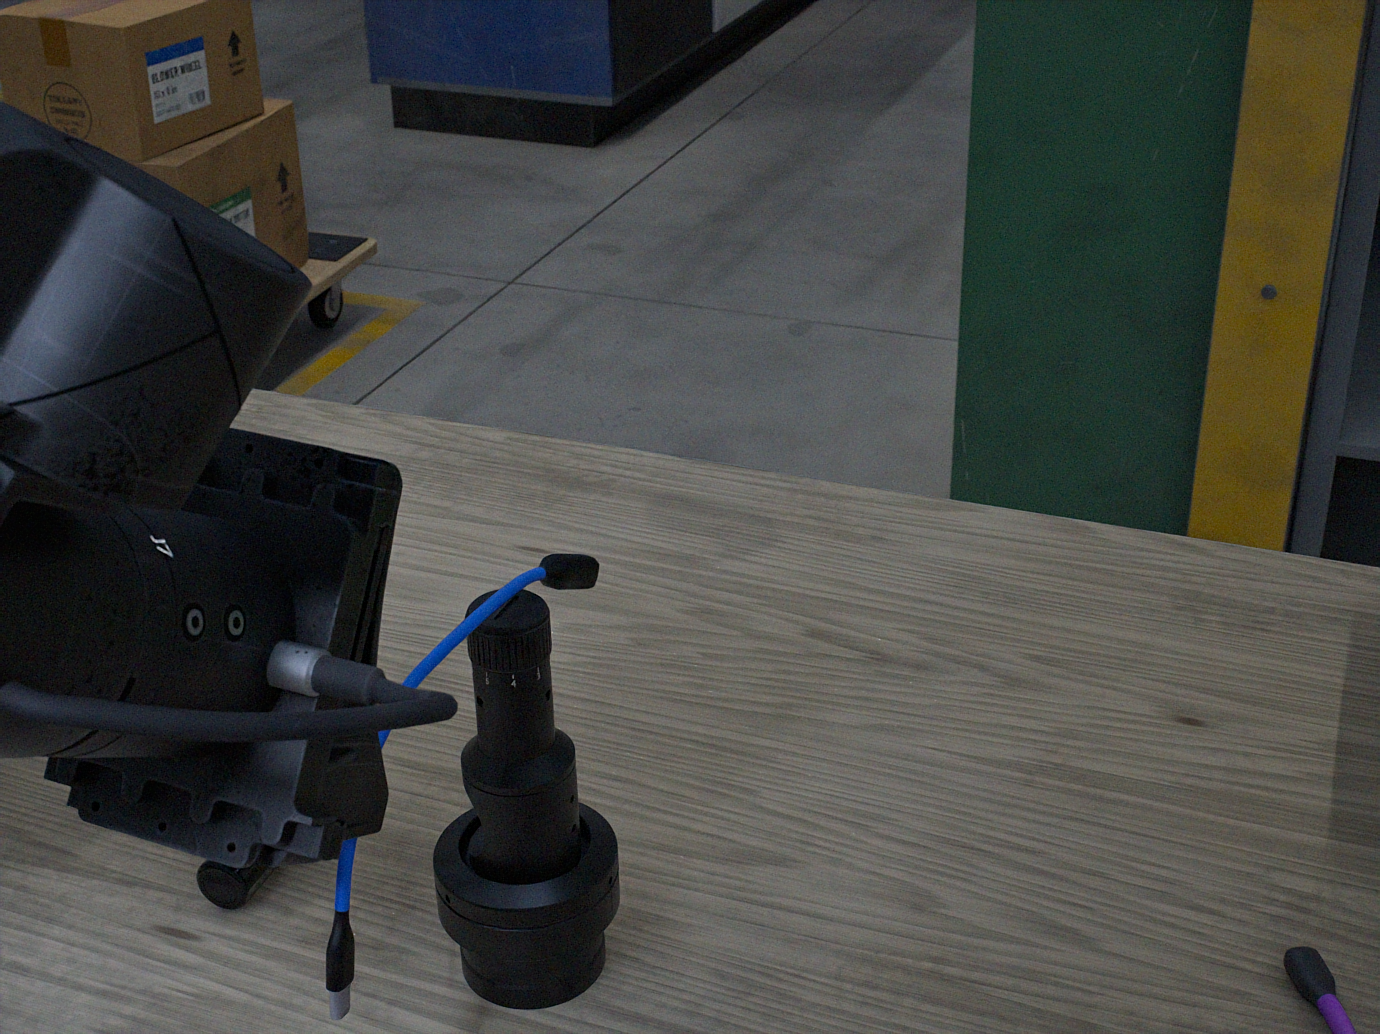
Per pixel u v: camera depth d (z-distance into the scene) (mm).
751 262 3515
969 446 2273
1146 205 2058
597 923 624
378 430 1042
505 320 3281
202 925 676
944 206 3780
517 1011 635
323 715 375
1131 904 678
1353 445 2086
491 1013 634
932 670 817
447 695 406
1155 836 713
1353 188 1959
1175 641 835
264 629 417
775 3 5168
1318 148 1921
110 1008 639
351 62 4862
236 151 2887
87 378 332
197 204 377
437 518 949
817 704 795
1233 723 778
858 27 5104
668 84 4523
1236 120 1981
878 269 3472
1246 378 2061
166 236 329
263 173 2974
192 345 338
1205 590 874
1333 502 2633
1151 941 661
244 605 411
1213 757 757
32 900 690
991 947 659
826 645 837
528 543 924
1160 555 904
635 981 647
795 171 3997
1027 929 667
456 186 3944
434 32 4178
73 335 330
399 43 4223
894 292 3368
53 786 753
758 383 3026
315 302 3208
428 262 3543
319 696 426
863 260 3515
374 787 516
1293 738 768
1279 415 2066
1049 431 2225
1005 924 670
